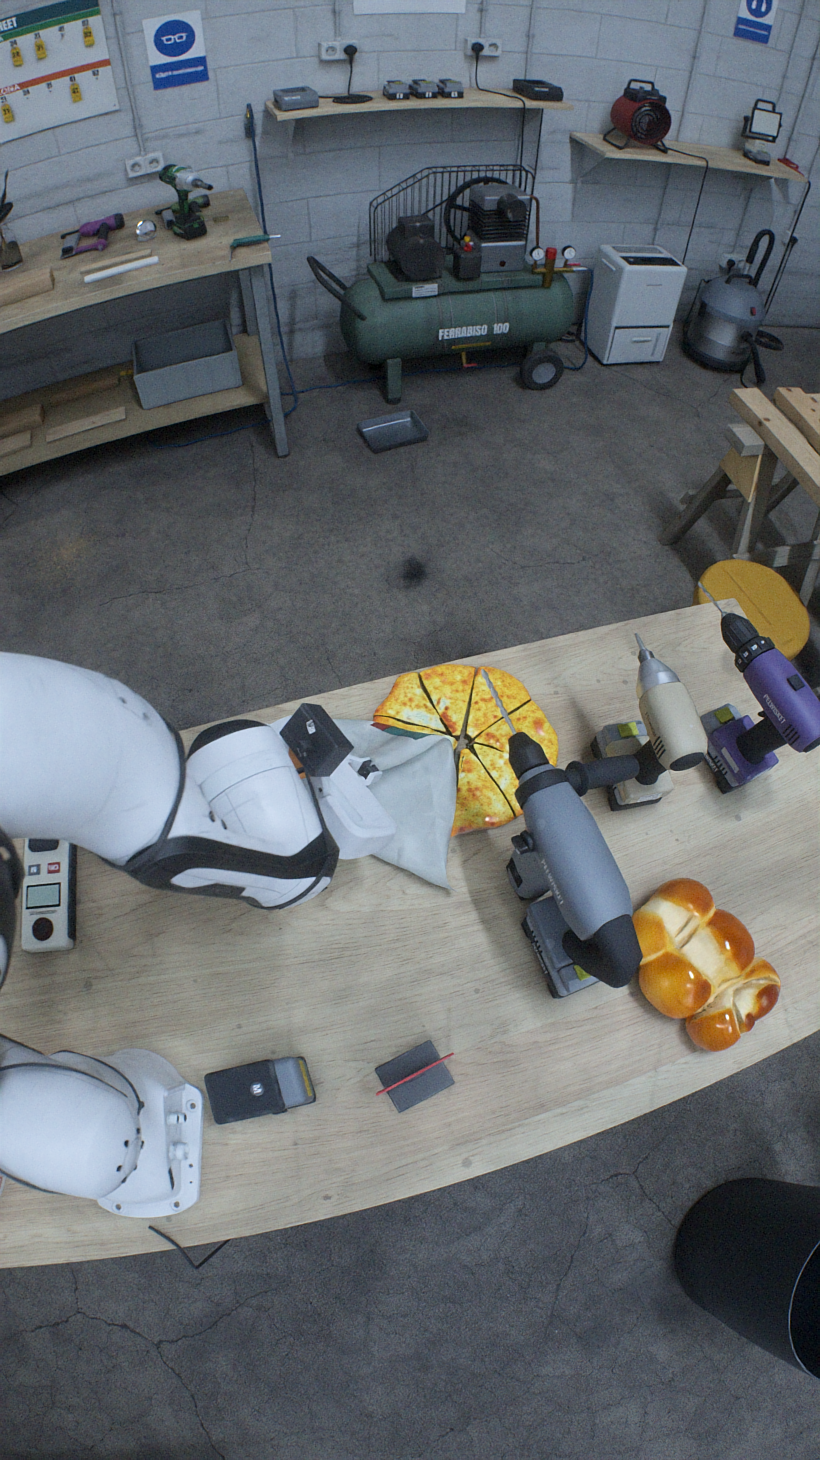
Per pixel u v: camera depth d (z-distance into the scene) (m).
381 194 2.182
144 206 2.058
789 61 1.849
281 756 0.637
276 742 0.644
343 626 2.227
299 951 0.892
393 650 2.187
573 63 1.878
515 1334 1.324
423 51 1.766
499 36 1.746
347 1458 1.160
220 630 2.219
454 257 2.268
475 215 2.222
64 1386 1.199
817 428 1.672
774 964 0.880
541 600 2.286
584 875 0.704
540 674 1.087
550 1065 0.827
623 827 0.974
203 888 0.506
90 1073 0.532
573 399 2.816
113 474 2.582
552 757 1.007
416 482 2.537
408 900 0.925
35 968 0.867
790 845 0.960
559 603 2.282
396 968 0.884
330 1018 0.853
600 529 2.445
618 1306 1.348
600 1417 1.205
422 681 1.066
